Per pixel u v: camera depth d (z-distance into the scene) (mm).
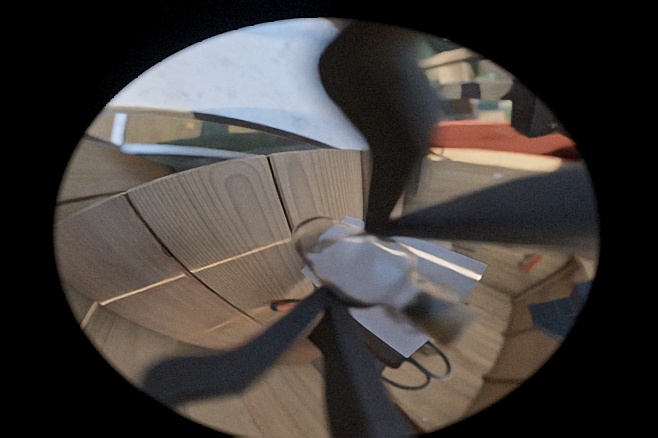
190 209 103
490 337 843
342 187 196
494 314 1055
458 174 1255
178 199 93
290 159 137
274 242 173
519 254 1014
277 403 158
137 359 57
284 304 210
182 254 112
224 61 102
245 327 206
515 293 1109
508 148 841
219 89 136
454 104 1336
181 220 102
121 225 68
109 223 60
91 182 87
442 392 537
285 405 165
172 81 85
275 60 140
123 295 78
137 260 84
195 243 117
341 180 189
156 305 104
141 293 91
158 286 103
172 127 411
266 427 78
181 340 135
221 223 126
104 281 63
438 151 1284
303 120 256
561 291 507
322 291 64
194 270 125
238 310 185
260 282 186
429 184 1597
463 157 1110
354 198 220
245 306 187
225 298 161
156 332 110
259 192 136
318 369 634
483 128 686
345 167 182
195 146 533
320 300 55
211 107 151
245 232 145
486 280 1438
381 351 255
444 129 942
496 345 739
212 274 139
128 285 81
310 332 370
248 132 651
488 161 938
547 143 438
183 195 95
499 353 657
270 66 146
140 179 232
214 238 127
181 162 533
